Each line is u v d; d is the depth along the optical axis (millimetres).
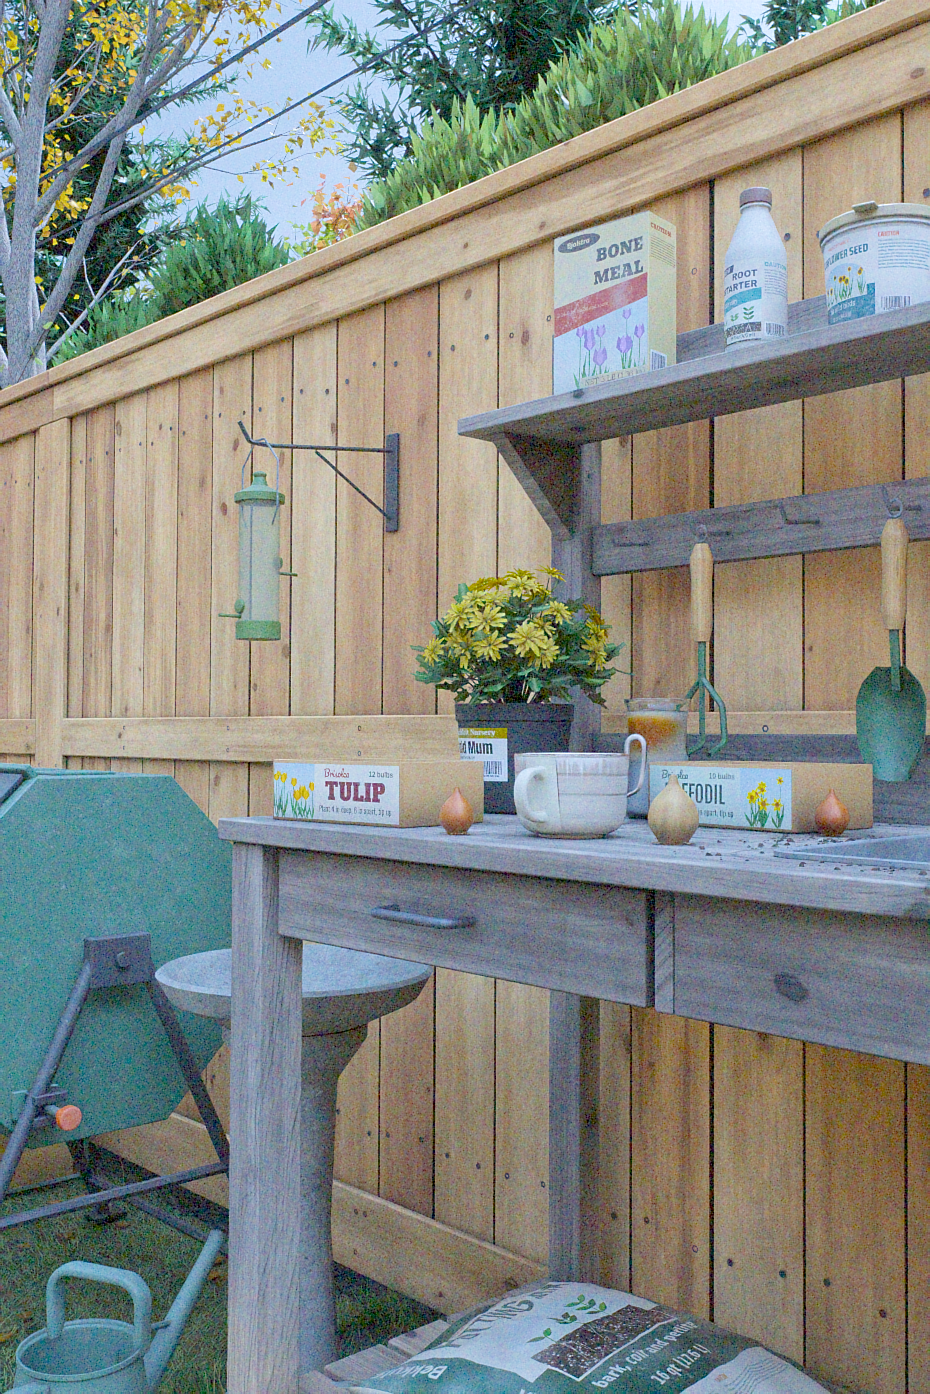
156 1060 2041
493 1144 2073
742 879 971
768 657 1719
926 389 1566
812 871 945
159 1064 2045
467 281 2161
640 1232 1853
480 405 2131
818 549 1571
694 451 1812
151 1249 2477
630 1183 1871
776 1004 990
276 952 1463
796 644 1688
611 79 3173
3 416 3437
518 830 1338
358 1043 1770
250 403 2620
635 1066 1866
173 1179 2005
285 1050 1470
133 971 1958
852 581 1632
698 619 1616
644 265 1609
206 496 2735
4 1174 1821
